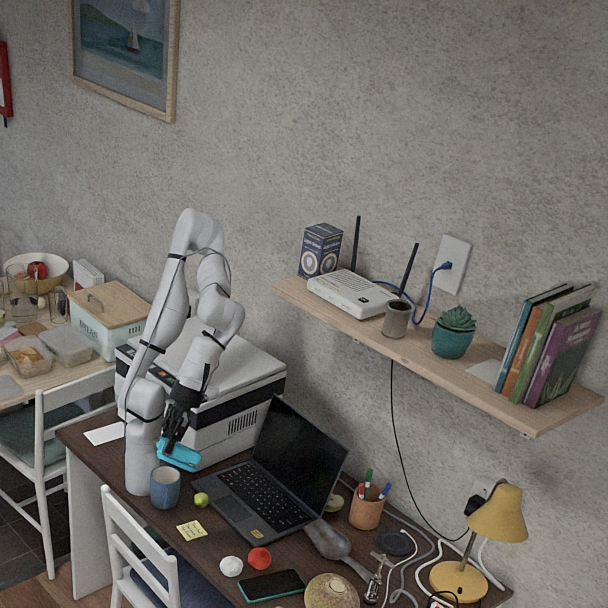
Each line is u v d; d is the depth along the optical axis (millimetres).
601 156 1478
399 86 1757
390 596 1884
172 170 2492
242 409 2277
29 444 2871
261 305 2388
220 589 1996
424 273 1883
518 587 2000
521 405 1612
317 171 2029
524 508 1899
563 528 1833
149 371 2275
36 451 2672
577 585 1859
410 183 1824
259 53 2041
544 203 1595
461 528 2079
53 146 3003
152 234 2701
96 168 2826
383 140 1840
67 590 2996
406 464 2152
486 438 1913
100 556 2896
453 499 2065
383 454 2207
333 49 1859
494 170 1653
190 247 1995
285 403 2197
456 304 1844
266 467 2294
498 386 1636
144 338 2032
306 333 2277
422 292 1907
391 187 1869
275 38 1982
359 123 1876
